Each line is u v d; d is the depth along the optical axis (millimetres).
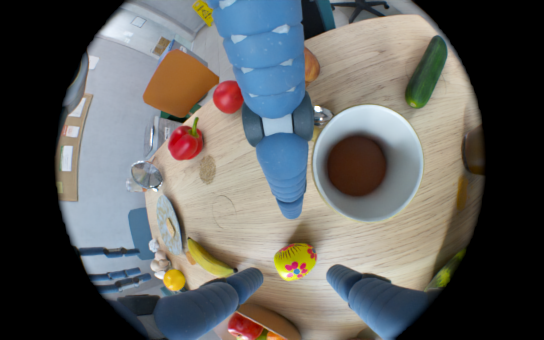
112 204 713
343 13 783
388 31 128
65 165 322
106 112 756
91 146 608
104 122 739
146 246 693
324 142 112
